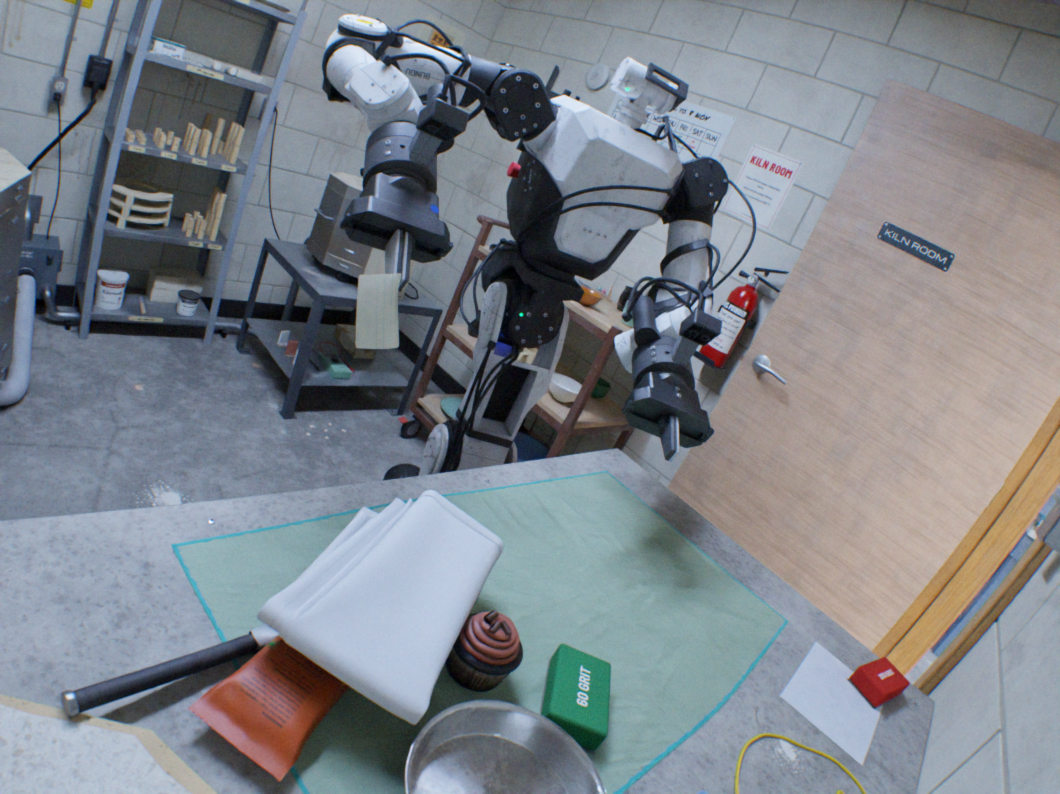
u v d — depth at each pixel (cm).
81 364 194.3
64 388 178.3
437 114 57.7
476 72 91.2
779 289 199.2
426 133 61.6
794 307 182.1
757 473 190.1
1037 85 139.6
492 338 116.9
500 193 288.6
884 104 160.1
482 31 288.3
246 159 247.0
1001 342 141.2
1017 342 138.2
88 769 26.6
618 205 102.0
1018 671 52.2
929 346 154.8
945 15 155.5
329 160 275.1
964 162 145.7
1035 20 138.0
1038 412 134.3
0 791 23.5
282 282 294.3
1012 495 141.7
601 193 102.2
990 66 148.1
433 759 38.4
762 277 203.3
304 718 35.5
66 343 200.4
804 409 180.0
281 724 34.4
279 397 238.4
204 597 43.5
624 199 104.0
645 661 59.2
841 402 172.3
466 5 273.5
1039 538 62.3
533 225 107.3
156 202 214.9
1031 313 135.4
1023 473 139.9
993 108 149.0
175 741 32.2
